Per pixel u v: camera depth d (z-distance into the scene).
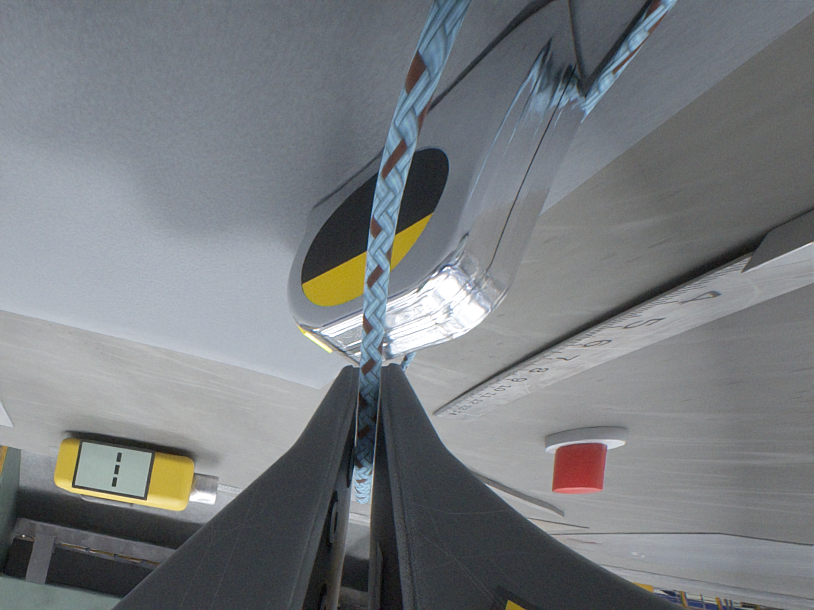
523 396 0.280
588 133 0.157
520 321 0.222
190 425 0.430
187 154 0.164
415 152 0.143
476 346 0.241
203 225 0.194
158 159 0.168
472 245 0.125
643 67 0.148
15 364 0.375
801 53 0.158
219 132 0.155
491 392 0.274
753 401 0.285
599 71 0.147
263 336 0.265
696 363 0.253
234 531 0.054
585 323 0.224
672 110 0.157
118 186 0.182
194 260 0.216
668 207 0.182
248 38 0.136
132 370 0.345
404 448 0.058
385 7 0.132
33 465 2.353
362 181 0.156
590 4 0.138
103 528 2.641
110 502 0.690
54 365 0.363
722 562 0.567
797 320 0.234
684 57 0.149
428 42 0.060
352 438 0.073
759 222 0.193
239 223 0.189
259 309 0.242
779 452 0.335
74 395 0.414
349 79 0.141
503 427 0.320
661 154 0.169
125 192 0.185
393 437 0.061
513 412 0.299
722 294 0.209
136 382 0.363
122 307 0.264
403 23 0.134
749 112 0.165
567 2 0.131
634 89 0.151
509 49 0.134
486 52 0.140
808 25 0.154
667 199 0.180
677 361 0.251
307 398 0.335
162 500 0.494
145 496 0.493
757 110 0.165
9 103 0.162
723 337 0.239
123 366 0.341
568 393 0.275
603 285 0.206
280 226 0.186
